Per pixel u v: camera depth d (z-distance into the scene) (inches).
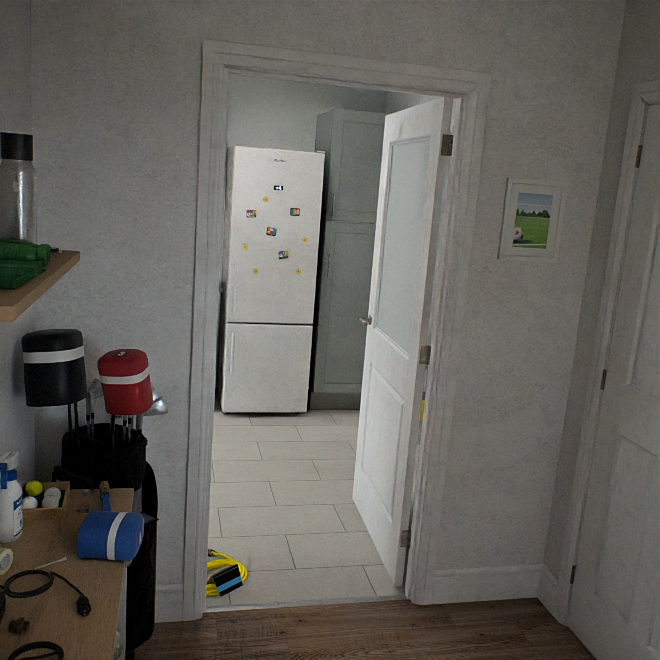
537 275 104.26
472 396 106.14
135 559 84.66
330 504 144.01
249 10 87.77
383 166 131.63
